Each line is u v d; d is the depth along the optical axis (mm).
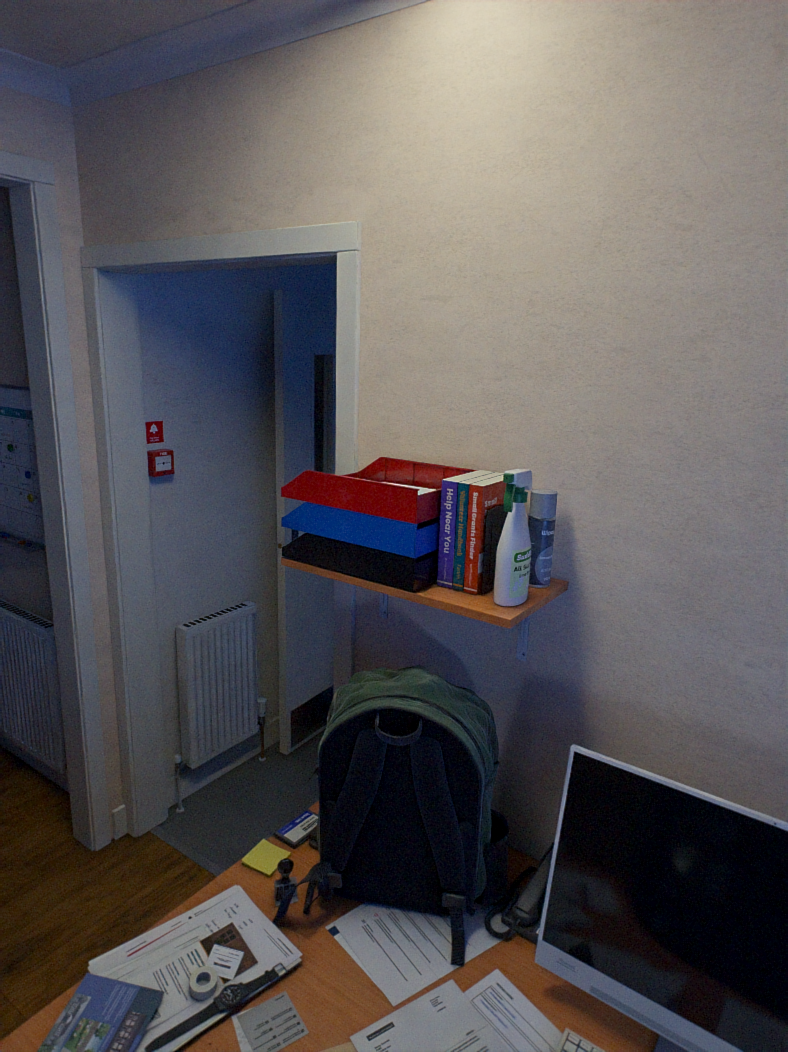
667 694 1338
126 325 2246
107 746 2544
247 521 2918
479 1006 1211
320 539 1435
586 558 1383
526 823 1588
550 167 1284
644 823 1121
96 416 2269
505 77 1302
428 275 1473
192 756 2773
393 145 1465
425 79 1396
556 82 1250
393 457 1616
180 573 2679
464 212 1399
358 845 1375
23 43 1801
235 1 1537
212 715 2820
